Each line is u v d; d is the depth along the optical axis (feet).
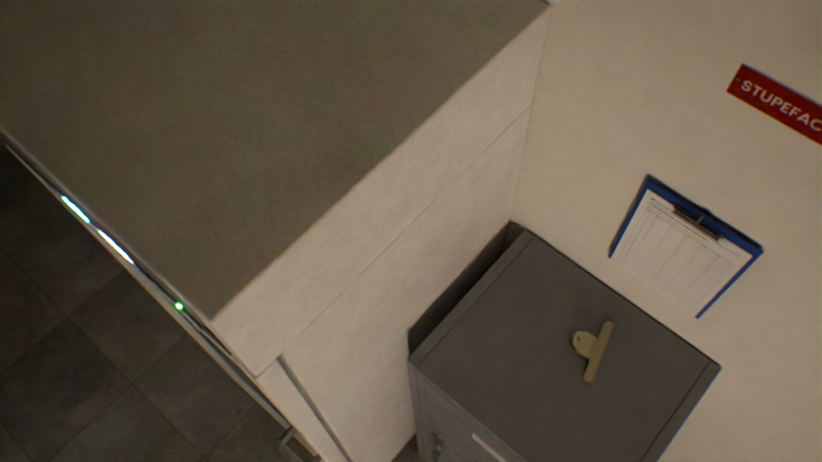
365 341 4.553
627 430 4.783
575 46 3.673
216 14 3.561
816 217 3.368
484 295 5.275
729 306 4.403
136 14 3.569
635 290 5.076
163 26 3.526
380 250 3.753
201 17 3.552
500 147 4.304
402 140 3.170
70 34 3.510
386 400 6.123
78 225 10.322
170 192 3.055
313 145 3.163
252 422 8.907
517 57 3.613
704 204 3.867
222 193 3.049
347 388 4.899
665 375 4.962
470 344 5.093
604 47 3.532
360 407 5.533
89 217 3.234
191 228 2.967
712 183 3.701
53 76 3.380
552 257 5.419
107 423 8.928
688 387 4.919
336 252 3.308
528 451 4.727
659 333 5.112
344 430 5.580
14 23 3.551
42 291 9.826
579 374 4.975
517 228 5.676
